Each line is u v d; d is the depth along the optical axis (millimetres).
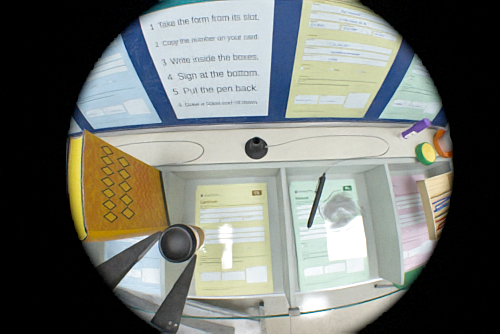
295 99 375
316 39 271
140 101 351
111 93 323
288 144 430
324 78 335
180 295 211
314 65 312
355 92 363
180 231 265
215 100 367
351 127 451
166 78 315
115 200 220
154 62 285
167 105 368
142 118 390
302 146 430
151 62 285
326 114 415
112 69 280
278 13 238
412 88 347
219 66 305
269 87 349
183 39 259
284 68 316
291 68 317
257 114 405
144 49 263
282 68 316
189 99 360
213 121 417
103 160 216
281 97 370
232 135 434
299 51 289
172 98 354
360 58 298
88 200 171
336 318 1005
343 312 1017
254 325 816
